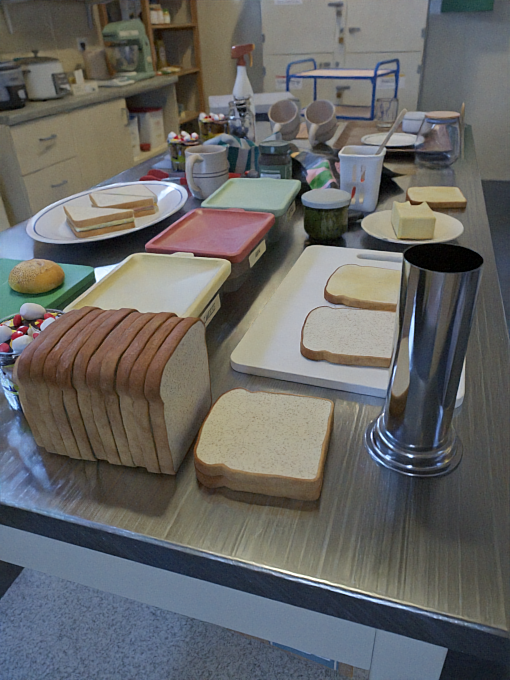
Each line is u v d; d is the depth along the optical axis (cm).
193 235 77.1
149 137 378.2
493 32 385.8
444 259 40.1
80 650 96.6
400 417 42.8
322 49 385.7
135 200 100.5
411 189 109.8
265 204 88.6
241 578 37.9
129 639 98.0
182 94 478.7
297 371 55.0
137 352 40.9
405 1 355.4
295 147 155.0
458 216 97.9
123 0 378.3
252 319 67.2
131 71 350.3
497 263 293.3
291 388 54.4
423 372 39.5
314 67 354.7
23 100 251.3
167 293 60.9
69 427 43.9
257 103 270.8
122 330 43.8
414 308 37.4
